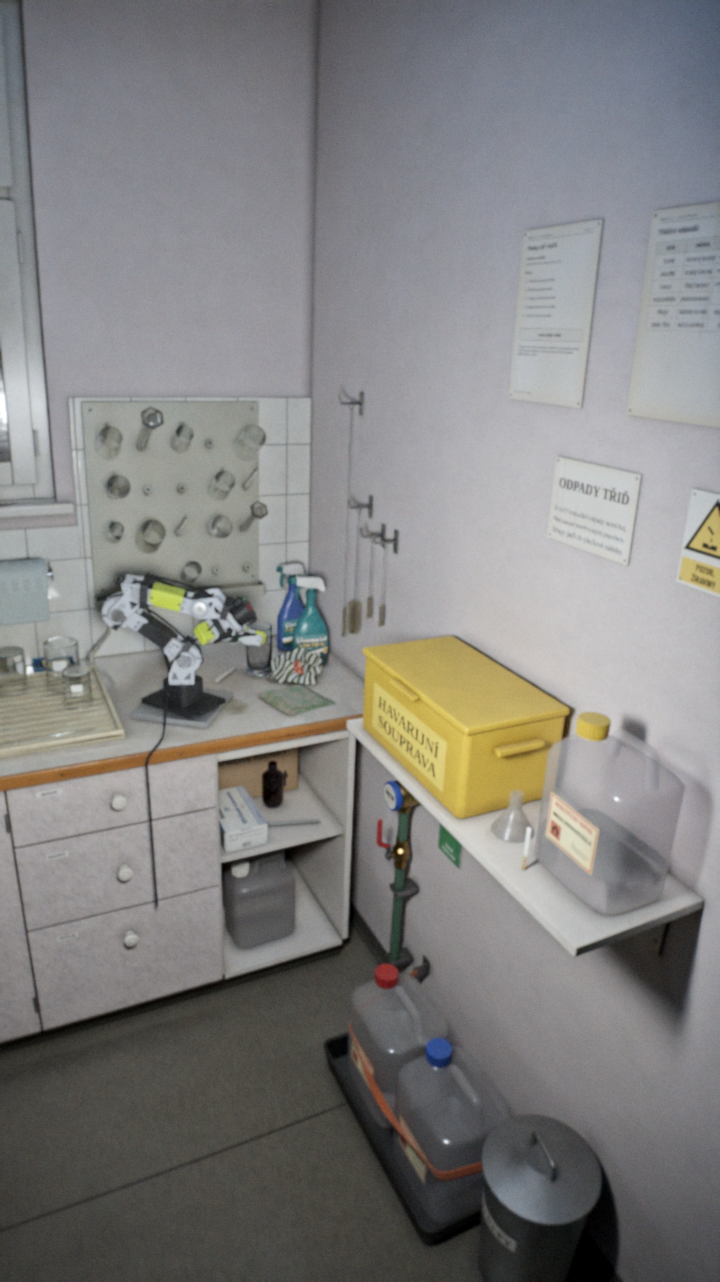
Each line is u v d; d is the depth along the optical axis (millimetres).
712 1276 1281
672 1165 1347
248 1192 1714
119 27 1867
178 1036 2112
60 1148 1787
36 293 2042
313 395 2371
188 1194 1703
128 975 2038
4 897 1815
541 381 1425
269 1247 1603
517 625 1587
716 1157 1251
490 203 1497
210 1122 1874
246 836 2119
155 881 1924
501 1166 1472
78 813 1829
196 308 2169
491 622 1669
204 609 1939
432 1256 1599
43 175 1905
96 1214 1648
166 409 2203
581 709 1440
